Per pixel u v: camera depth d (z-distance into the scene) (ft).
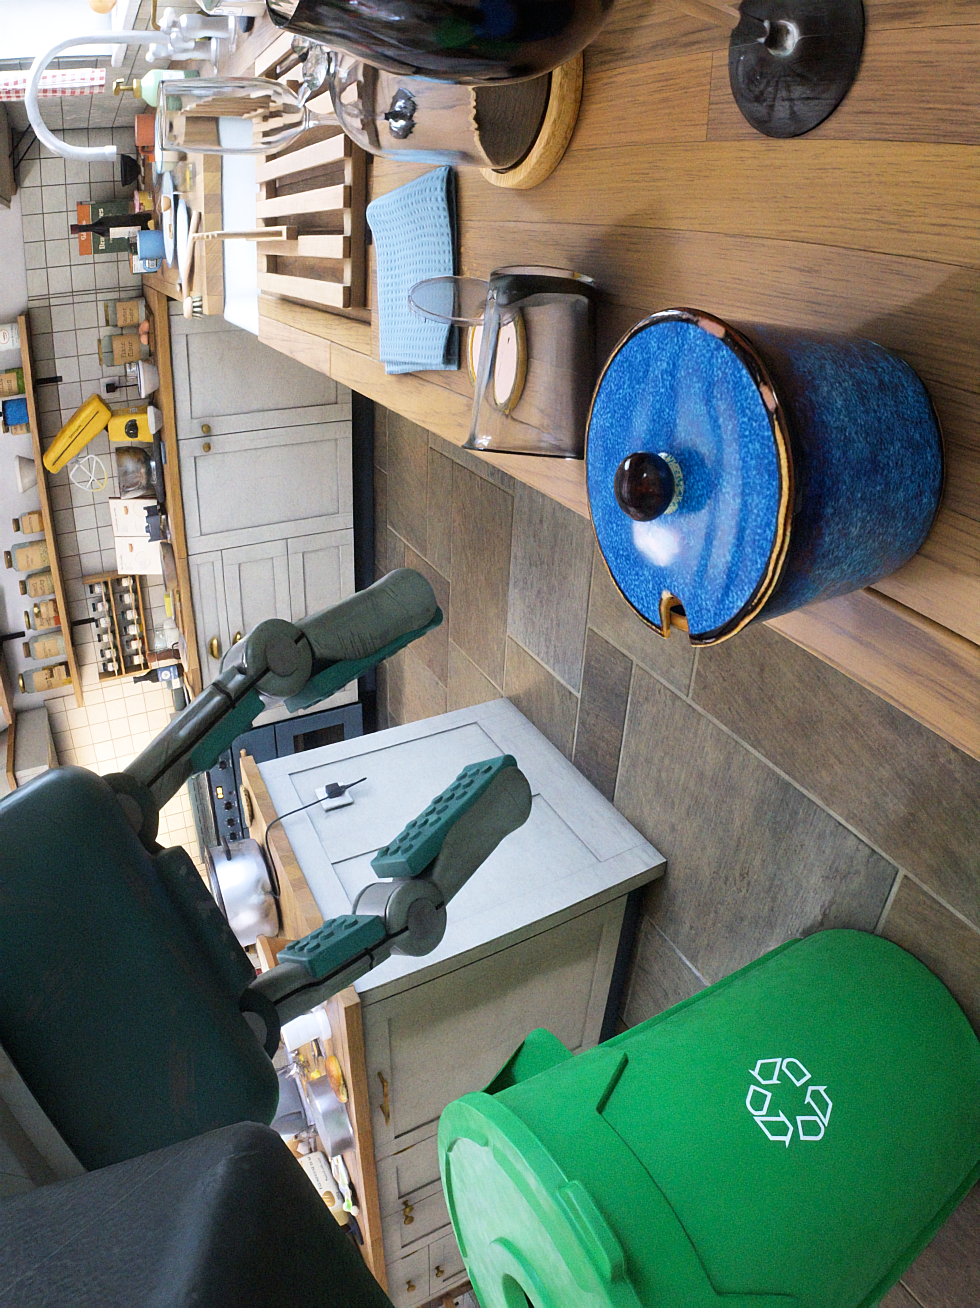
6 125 6.750
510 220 1.629
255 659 0.415
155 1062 0.293
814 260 0.976
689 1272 2.636
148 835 0.354
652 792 6.355
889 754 4.193
